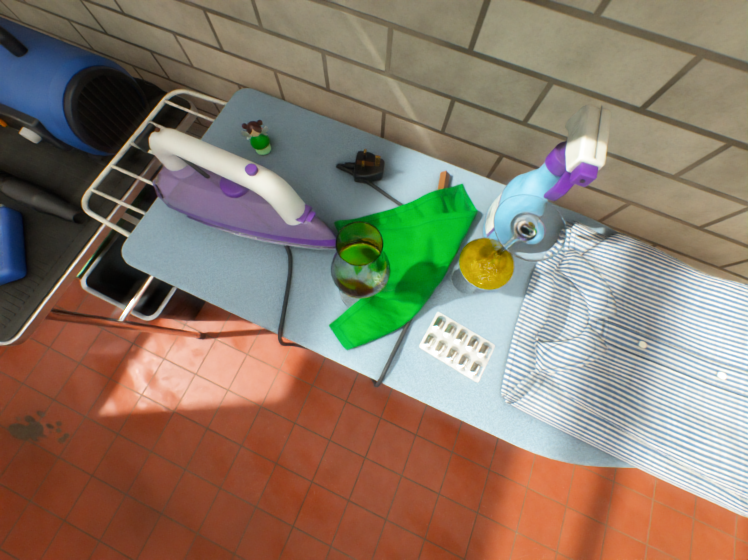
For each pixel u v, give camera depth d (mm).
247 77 630
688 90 344
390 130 597
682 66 328
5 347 1270
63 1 654
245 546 1095
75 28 725
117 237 1139
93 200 624
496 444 1211
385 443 1202
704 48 308
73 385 1235
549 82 397
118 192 630
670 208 493
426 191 517
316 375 1269
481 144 535
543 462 1196
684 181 442
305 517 1125
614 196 517
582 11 321
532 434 412
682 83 341
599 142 282
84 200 517
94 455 1166
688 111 362
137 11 590
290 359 1285
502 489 1166
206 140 535
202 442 1187
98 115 534
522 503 1155
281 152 532
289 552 1093
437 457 1192
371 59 474
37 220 608
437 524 1129
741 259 526
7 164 642
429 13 383
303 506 1135
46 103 487
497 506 1150
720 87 330
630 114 392
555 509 1152
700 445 389
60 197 624
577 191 541
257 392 1244
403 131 585
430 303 461
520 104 440
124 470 1154
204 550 1089
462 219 479
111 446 1176
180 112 692
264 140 504
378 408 1238
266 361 1280
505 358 440
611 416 398
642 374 424
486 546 1113
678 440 392
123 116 579
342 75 525
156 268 466
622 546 1123
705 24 293
